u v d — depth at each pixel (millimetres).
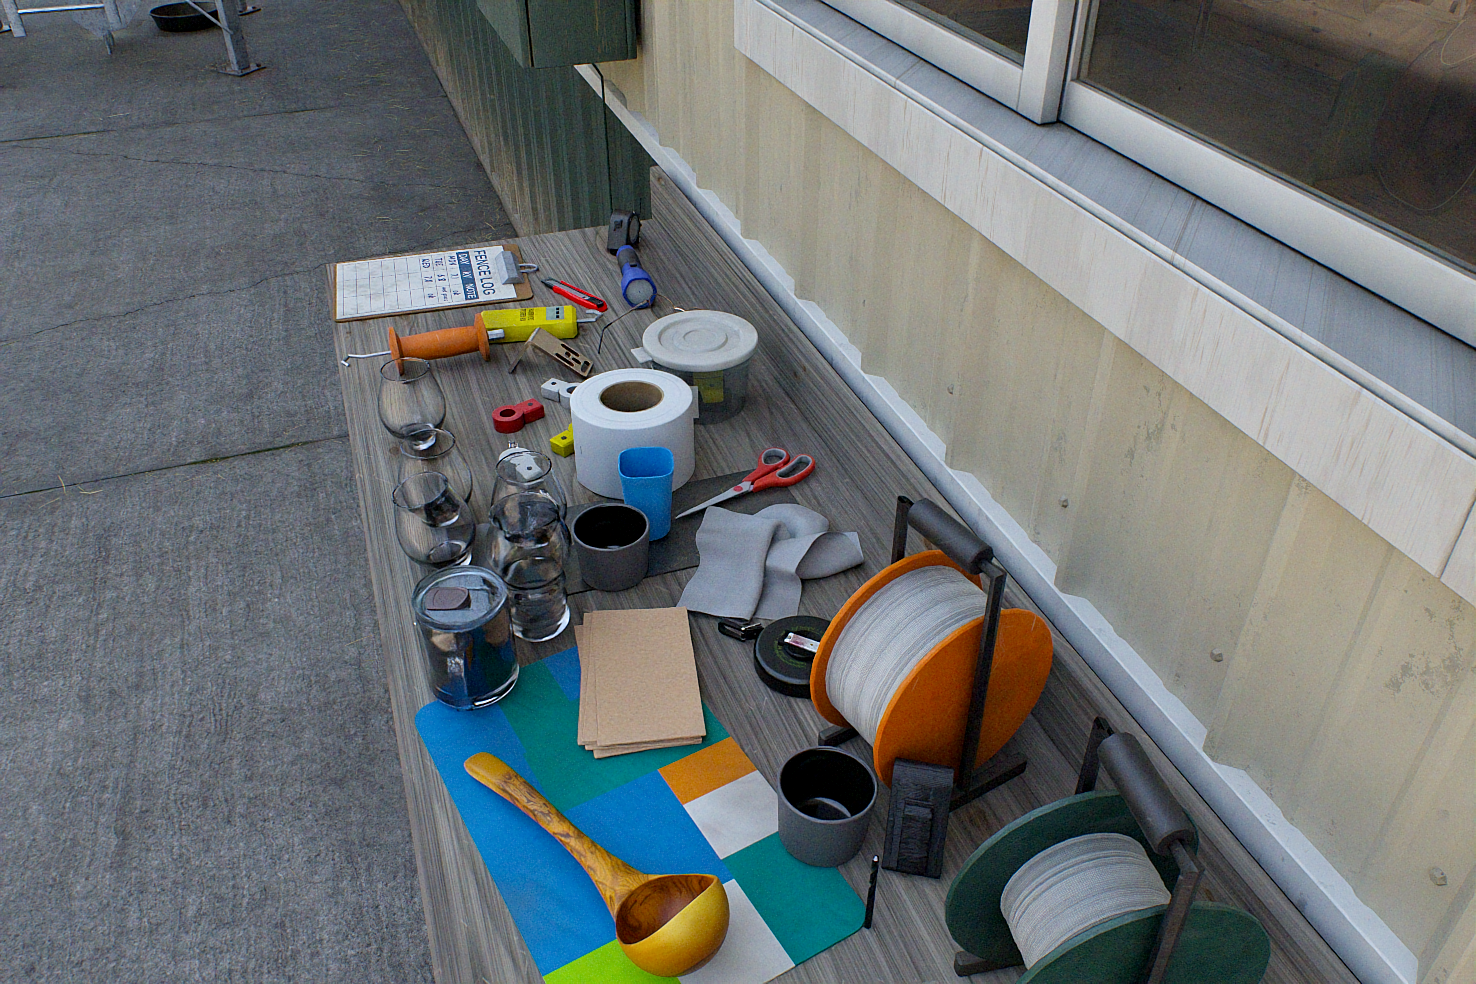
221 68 6047
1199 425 922
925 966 936
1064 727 1101
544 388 1649
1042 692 1128
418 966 1879
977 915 862
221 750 2253
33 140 5138
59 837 2087
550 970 931
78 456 3090
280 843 2076
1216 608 947
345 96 5653
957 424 1275
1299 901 888
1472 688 723
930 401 1359
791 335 1603
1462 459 673
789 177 1640
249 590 2642
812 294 1648
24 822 2114
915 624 983
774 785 1088
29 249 4182
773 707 1169
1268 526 870
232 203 4535
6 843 2077
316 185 4690
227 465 3054
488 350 1710
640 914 953
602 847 1028
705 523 1376
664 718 1130
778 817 1021
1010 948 899
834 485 1484
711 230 1899
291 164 4887
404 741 1133
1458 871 766
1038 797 1076
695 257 1969
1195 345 871
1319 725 858
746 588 1293
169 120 5360
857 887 997
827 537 1335
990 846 815
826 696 1056
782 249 1733
